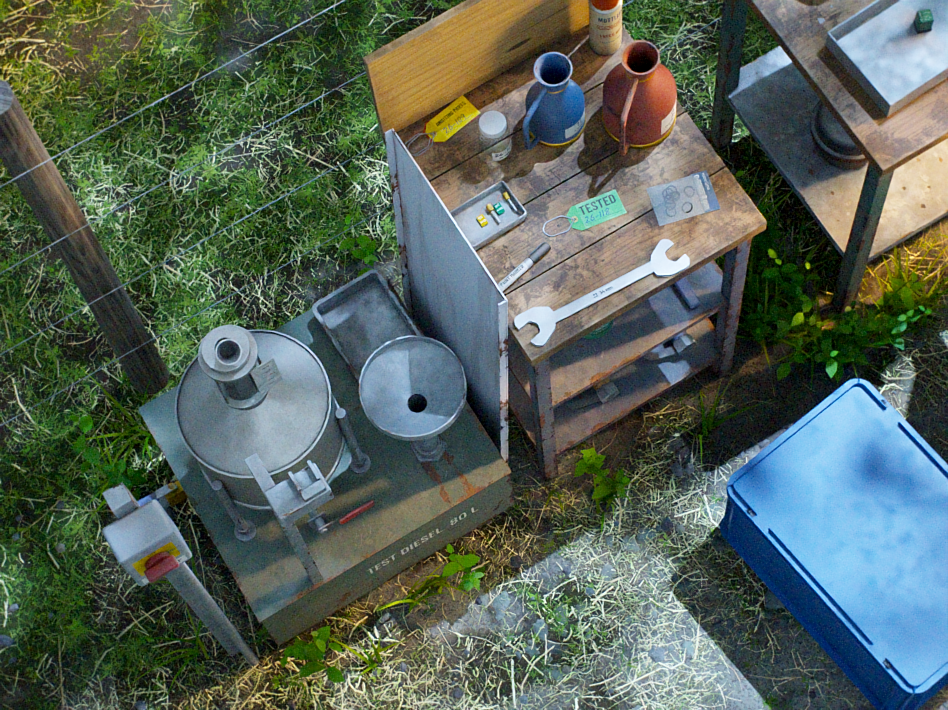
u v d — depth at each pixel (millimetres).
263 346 3933
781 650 4391
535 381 3943
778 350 4645
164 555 3469
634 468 4564
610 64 3983
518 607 4463
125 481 4518
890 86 3921
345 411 3988
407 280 4452
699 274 4228
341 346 4390
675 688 4375
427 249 4096
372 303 4423
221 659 4463
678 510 4521
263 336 3964
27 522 4609
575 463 4577
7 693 4466
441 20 3697
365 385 3975
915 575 4109
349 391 4354
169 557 3476
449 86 3916
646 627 4429
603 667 4402
